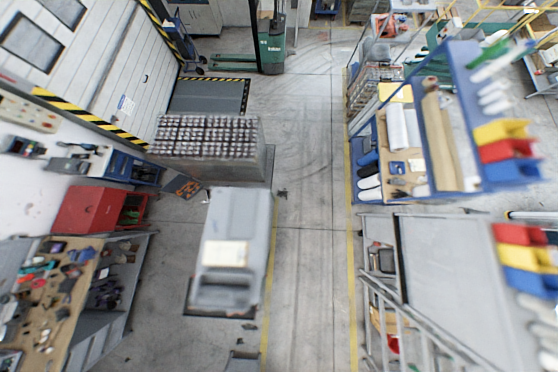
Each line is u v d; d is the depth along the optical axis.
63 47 1.654
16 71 1.383
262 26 2.570
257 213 1.161
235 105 3.141
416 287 1.386
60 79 1.654
